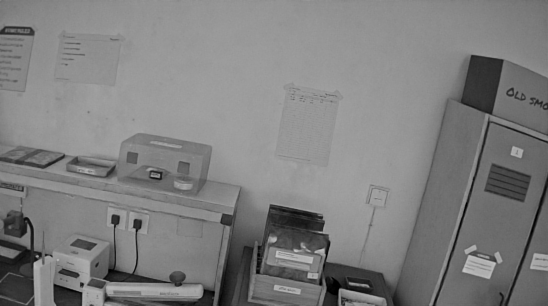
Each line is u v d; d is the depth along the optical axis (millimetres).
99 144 2020
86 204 2059
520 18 1775
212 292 2181
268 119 1979
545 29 1782
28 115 1968
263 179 2069
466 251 1663
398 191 2075
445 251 1701
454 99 1925
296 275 1712
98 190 1798
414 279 1983
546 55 1826
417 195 2079
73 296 1889
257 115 1974
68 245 1936
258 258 1825
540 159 1537
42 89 1927
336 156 2028
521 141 1518
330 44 1864
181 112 1972
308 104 1953
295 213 1840
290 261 1692
